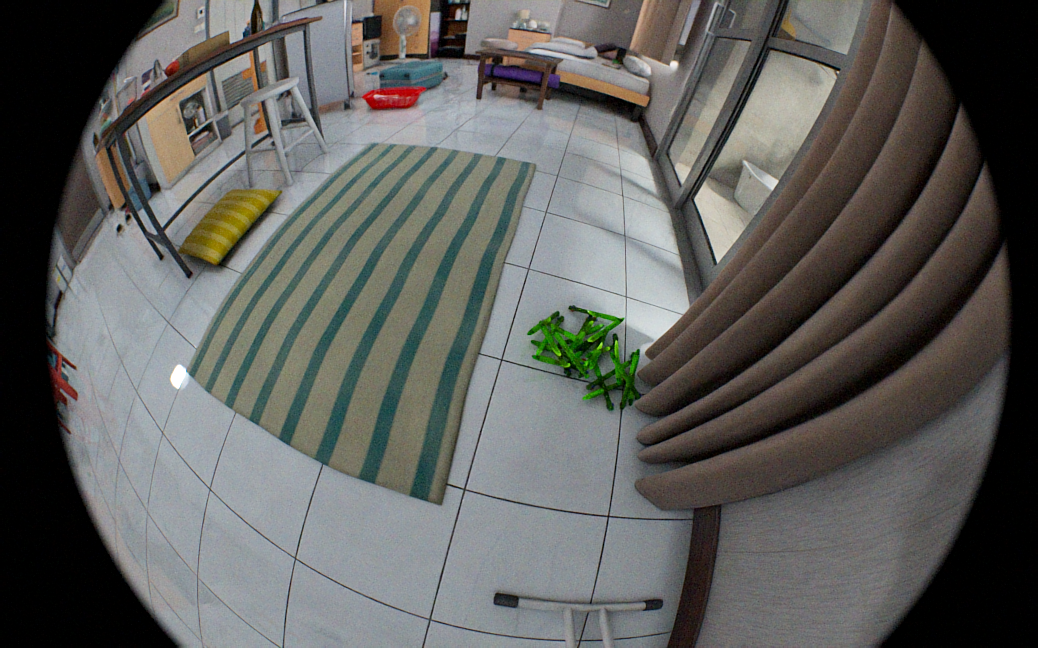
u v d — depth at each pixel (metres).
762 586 0.241
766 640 0.141
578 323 0.769
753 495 0.296
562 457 0.570
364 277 0.733
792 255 0.296
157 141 0.538
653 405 0.588
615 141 1.618
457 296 0.746
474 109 1.598
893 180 0.105
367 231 0.832
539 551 0.452
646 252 0.995
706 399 0.397
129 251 0.532
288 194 0.903
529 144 1.353
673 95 1.329
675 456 0.477
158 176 0.753
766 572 0.254
